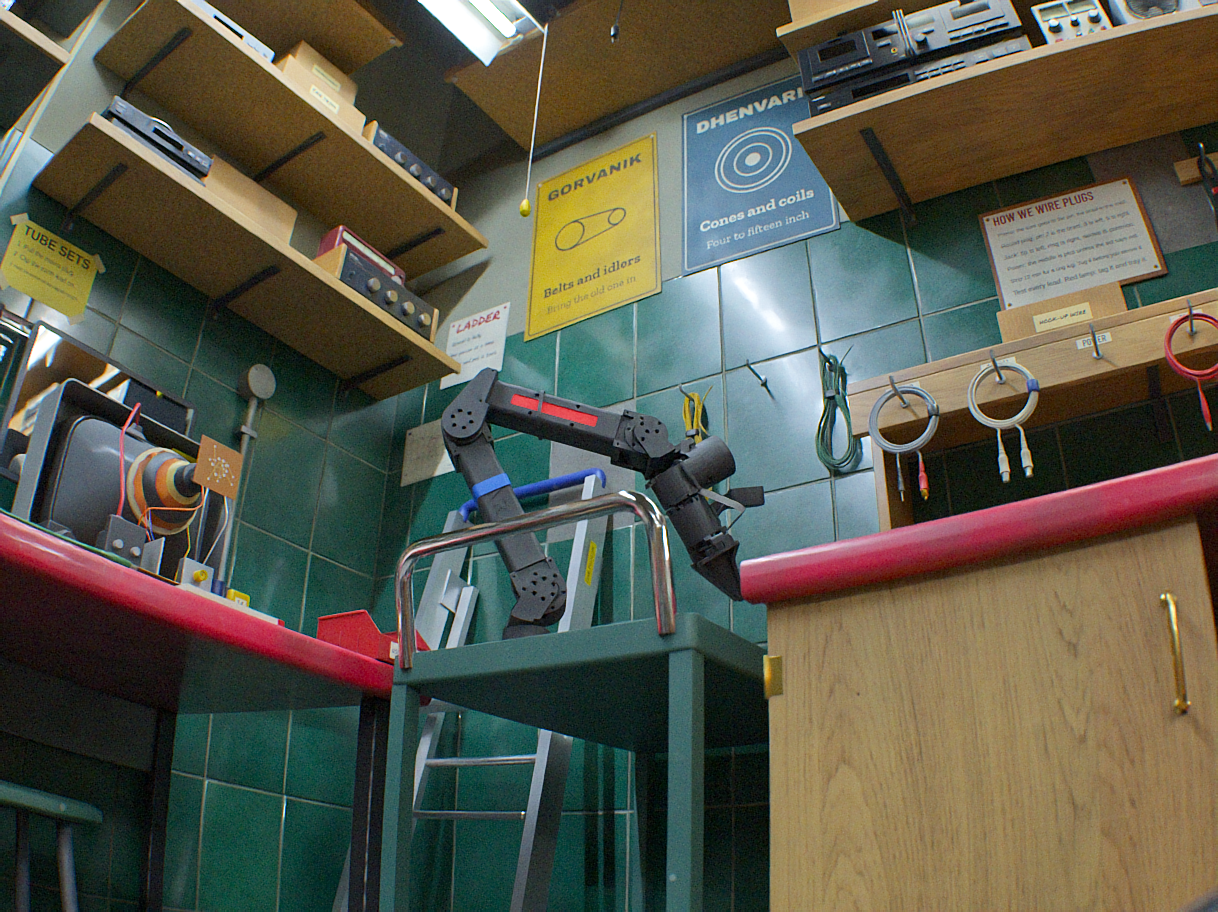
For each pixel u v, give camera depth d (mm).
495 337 2213
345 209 2172
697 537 1270
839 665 868
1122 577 742
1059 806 698
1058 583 776
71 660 1202
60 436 1265
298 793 1785
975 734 768
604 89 2203
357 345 2047
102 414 1368
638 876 1449
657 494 1292
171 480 1233
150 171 1494
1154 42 1240
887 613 861
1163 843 630
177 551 1323
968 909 705
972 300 1561
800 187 1873
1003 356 1225
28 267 1470
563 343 2081
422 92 2690
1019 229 1546
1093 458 1337
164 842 1429
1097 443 1342
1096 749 699
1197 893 593
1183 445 1254
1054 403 1338
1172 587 711
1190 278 1330
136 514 1236
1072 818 687
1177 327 1065
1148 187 1430
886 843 772
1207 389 1257
